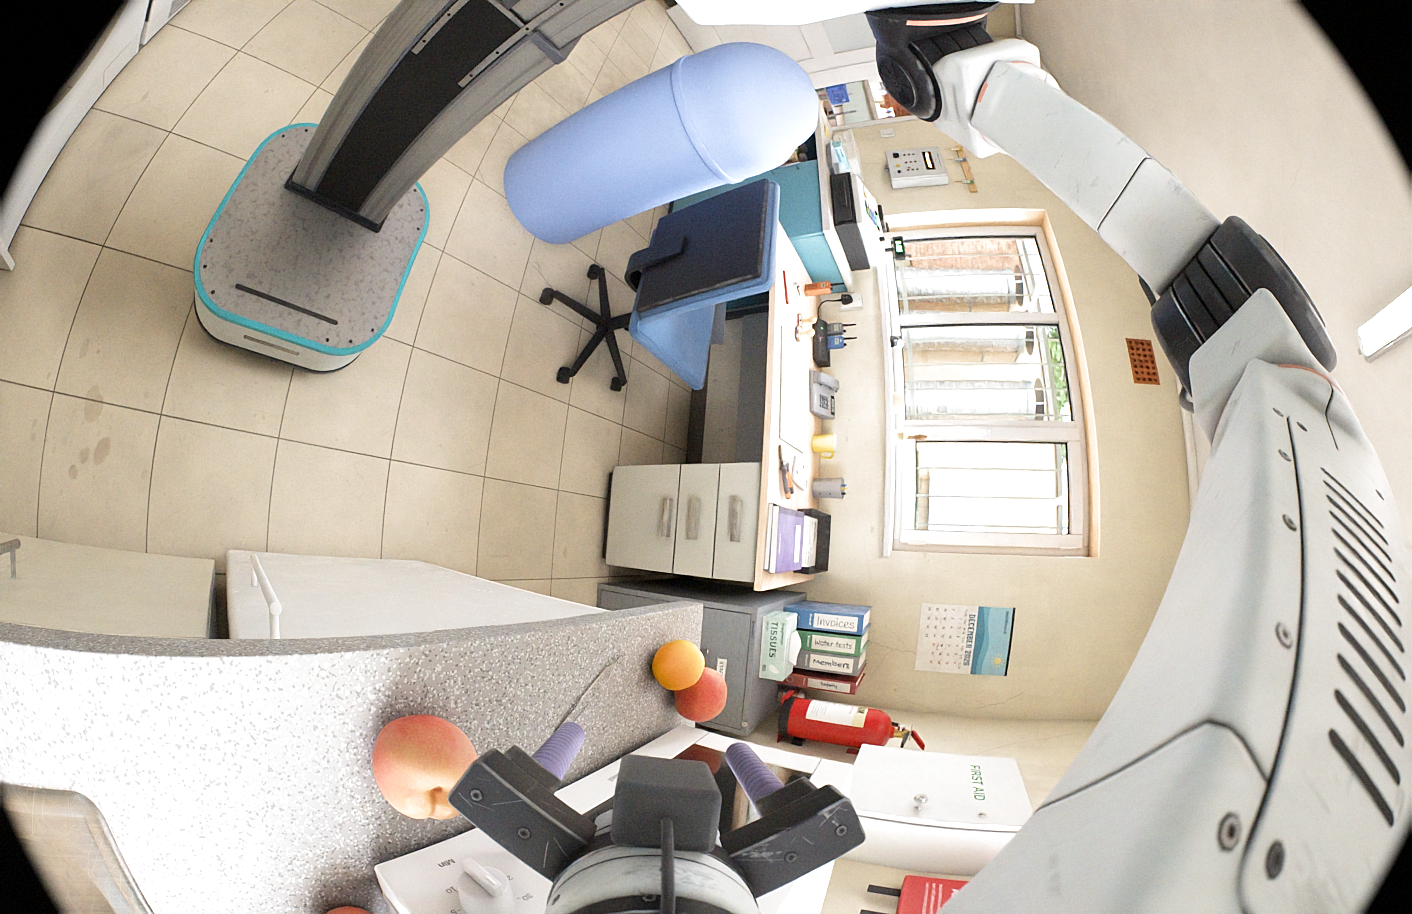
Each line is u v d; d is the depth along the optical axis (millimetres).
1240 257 78
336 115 333
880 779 878
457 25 261
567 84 1304
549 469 1515
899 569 1784
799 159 1981
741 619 1443
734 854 113
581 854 103
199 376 476
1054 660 1401
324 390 786
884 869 689
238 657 147
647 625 541
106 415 259
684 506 1556
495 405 1289
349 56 506
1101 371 1396
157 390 379
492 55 325
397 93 341
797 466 1620
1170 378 1207
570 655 420
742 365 2186
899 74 252
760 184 1024
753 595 1761
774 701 1628
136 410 334
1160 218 126
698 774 125
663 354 1351
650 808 105
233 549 583
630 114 908
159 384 382
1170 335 139
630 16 1534
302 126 398
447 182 982
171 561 350
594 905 75
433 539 1106
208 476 524
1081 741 1108
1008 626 1521
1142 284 172
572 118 1005
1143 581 1236
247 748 138
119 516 306
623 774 115
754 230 991
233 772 123
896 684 1720
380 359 920
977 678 1556
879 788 835
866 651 1805
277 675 170
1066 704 1338
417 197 715
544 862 104
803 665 1595
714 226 1076
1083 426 1542
